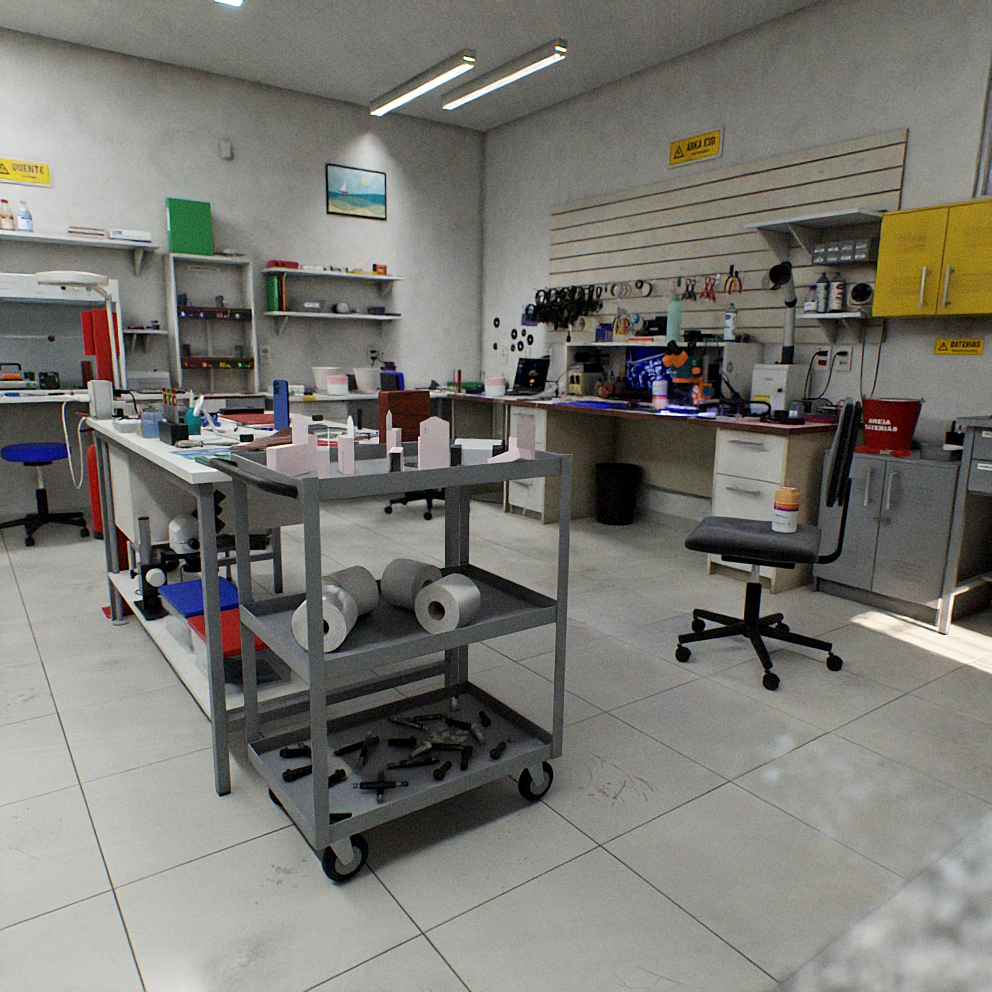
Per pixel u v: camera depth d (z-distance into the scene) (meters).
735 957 1.370
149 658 2.636
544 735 1.844
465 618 1.623
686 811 1.802
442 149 5.744
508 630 1.642
